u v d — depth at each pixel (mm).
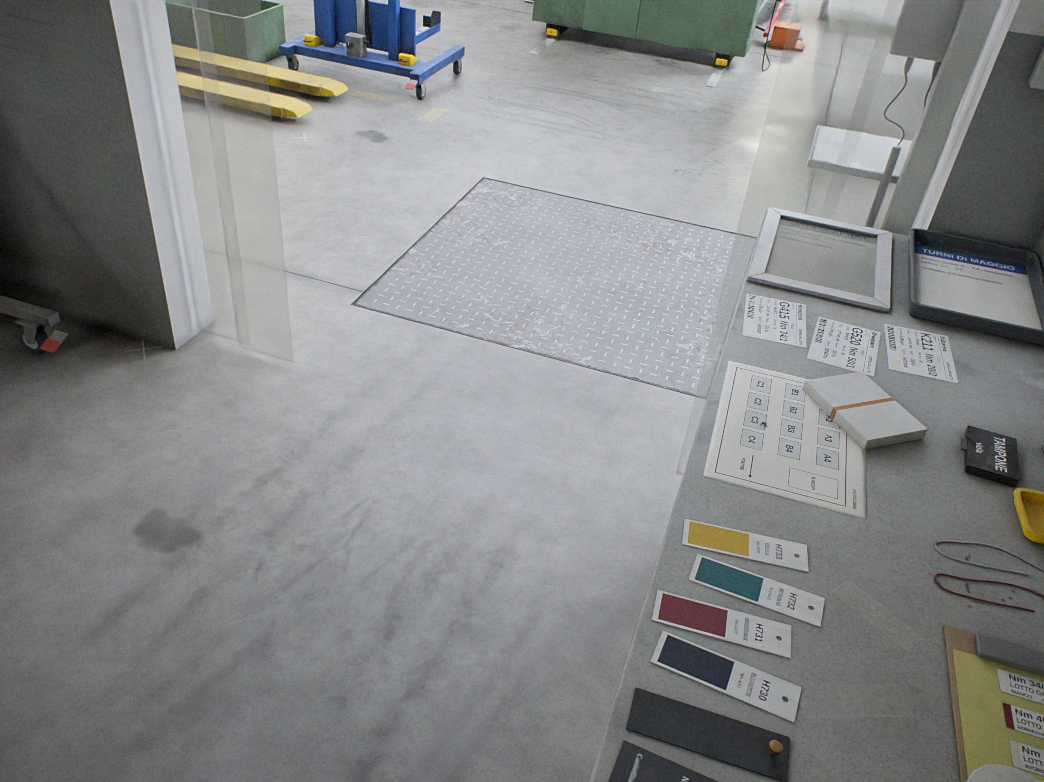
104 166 2524
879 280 1653
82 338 2851
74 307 2893
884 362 1444
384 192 3932
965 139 1746
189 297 2837
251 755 1766
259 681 1900
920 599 1035
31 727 1781
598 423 2717
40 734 1771
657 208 4037
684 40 5850
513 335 3080
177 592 2071
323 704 1868
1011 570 1084
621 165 4417
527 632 2059
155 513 2266
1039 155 1720
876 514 1147
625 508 2422
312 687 1898
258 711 1843
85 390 2641
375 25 4930
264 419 2600
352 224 3656
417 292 3261
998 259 1780
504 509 2379
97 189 2580
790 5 7572
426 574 2174
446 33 6053
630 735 861
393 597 2109
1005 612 1031
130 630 1978
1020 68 1654
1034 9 1599
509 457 2553
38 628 1966
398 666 1956
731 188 4293
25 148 2587
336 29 5021
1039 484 1224
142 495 2313
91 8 2256
